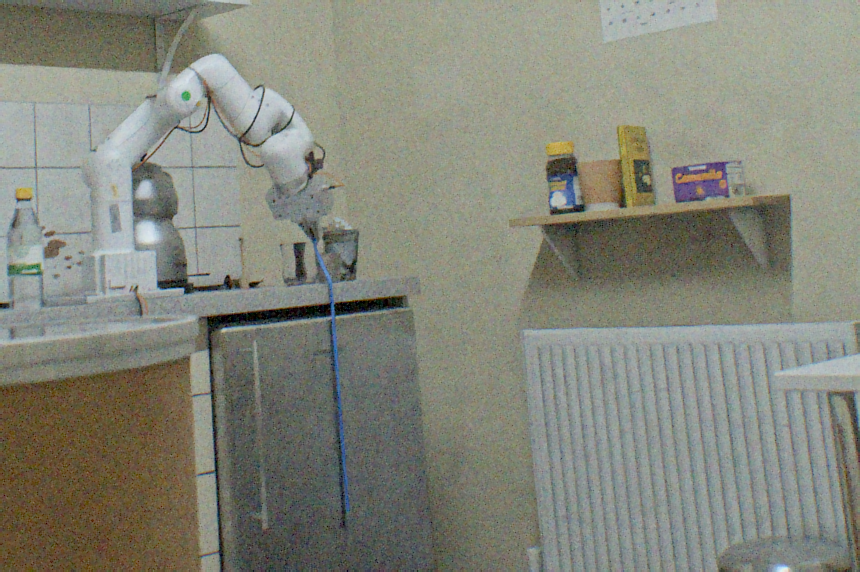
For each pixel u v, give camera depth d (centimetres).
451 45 345.5
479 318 331.3
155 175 280.3
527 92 326.5
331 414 269.9
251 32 355.7
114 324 141.5
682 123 295.1
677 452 278.2
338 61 375.1
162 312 245.8
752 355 268.0
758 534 263.9
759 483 264.0
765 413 264.4
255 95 272.4
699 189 278.2
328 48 375.0
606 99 309.9
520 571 316.1
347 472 269.9
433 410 339.5
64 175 305.8
